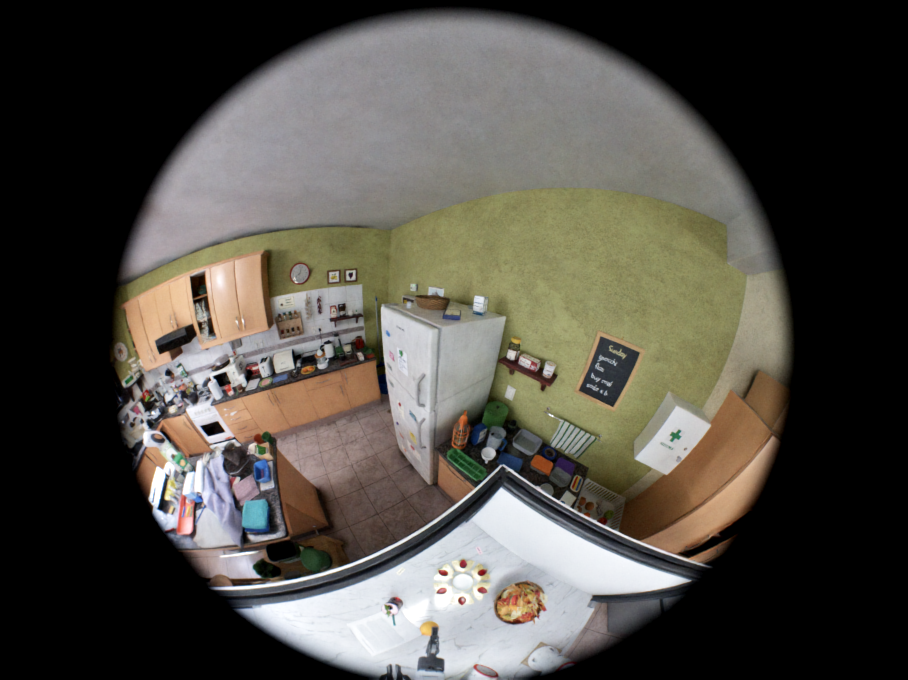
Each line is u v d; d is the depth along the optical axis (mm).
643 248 400
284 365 1461
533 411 1113
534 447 1031
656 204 236
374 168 568
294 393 1426
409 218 1594
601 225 528
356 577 86
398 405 1258
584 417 824
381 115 199
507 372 1229
